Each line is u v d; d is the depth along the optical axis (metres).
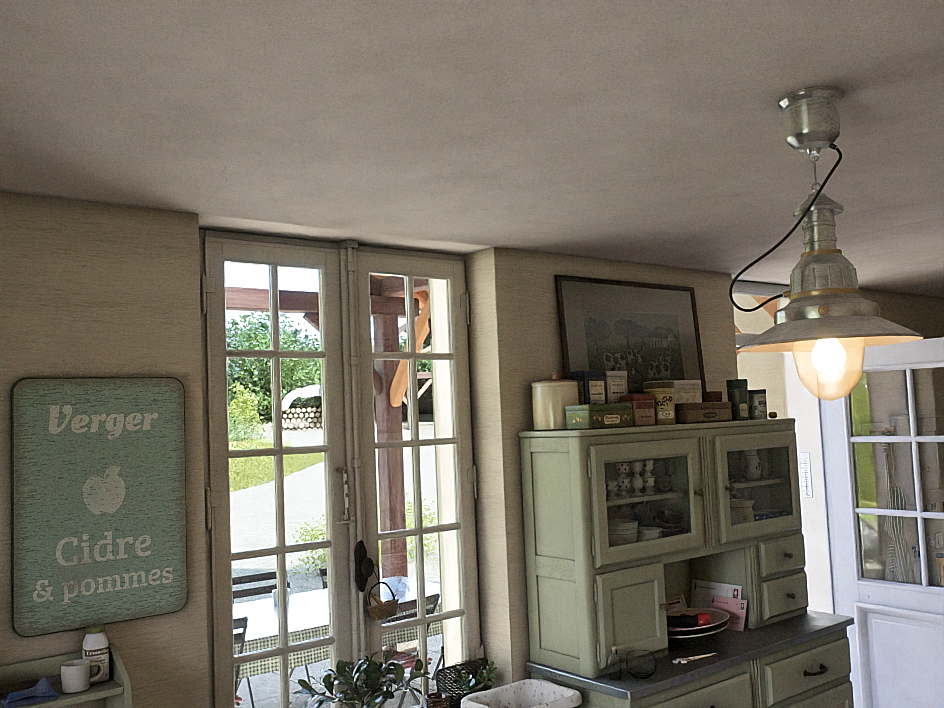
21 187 2.128
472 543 3.147
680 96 1.701
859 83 1.672
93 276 2.274
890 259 3.766
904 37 1.469
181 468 2.350
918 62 1.580
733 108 1.782
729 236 3.110
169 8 1.260
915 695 4.163
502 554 3.069
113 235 2.314
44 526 2.135
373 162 2.046
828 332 1.563
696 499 3.185
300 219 2.580
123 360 2.304
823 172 2.304
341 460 2.848
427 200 2.420
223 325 2.639
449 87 1.604
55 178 2.066
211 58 1.435
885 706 4.281
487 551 3.133
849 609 4.426
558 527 2.960
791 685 3.200
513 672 3.022
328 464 2.827
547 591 2.999
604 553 2.874
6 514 2.107
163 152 1.908
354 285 2.914
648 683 2.750
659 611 3.015
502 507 3.071
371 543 2.892
